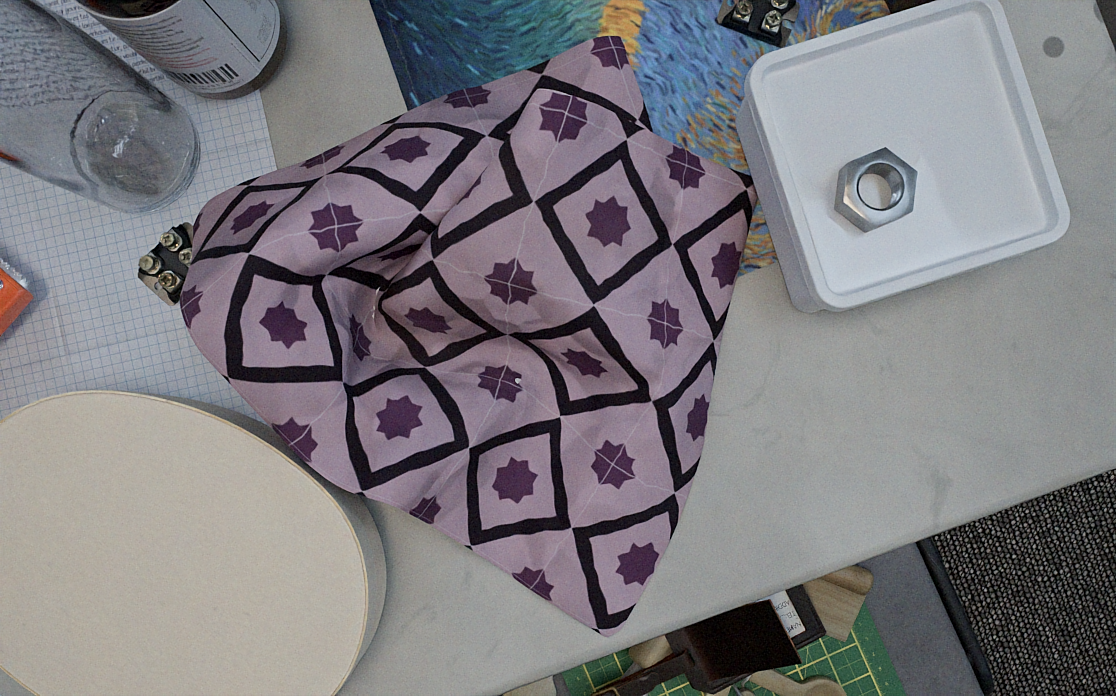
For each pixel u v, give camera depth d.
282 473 0.459
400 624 0.509
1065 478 0.512
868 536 0.510
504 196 0.442
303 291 0.464
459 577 0.510
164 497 0.459
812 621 0.765
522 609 0.509
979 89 0.451
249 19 0.458
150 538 0.458
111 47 0.518
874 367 0.513
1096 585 1.245
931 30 0.452
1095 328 0.514
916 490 0.511
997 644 1.242
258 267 0.436
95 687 0.457
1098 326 0.514
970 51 0.451
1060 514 1.248
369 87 0.518
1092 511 1.248
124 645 0.457
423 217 0.463
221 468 0.459
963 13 0.452
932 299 0.515
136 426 0.460
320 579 0.458
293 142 0.517
